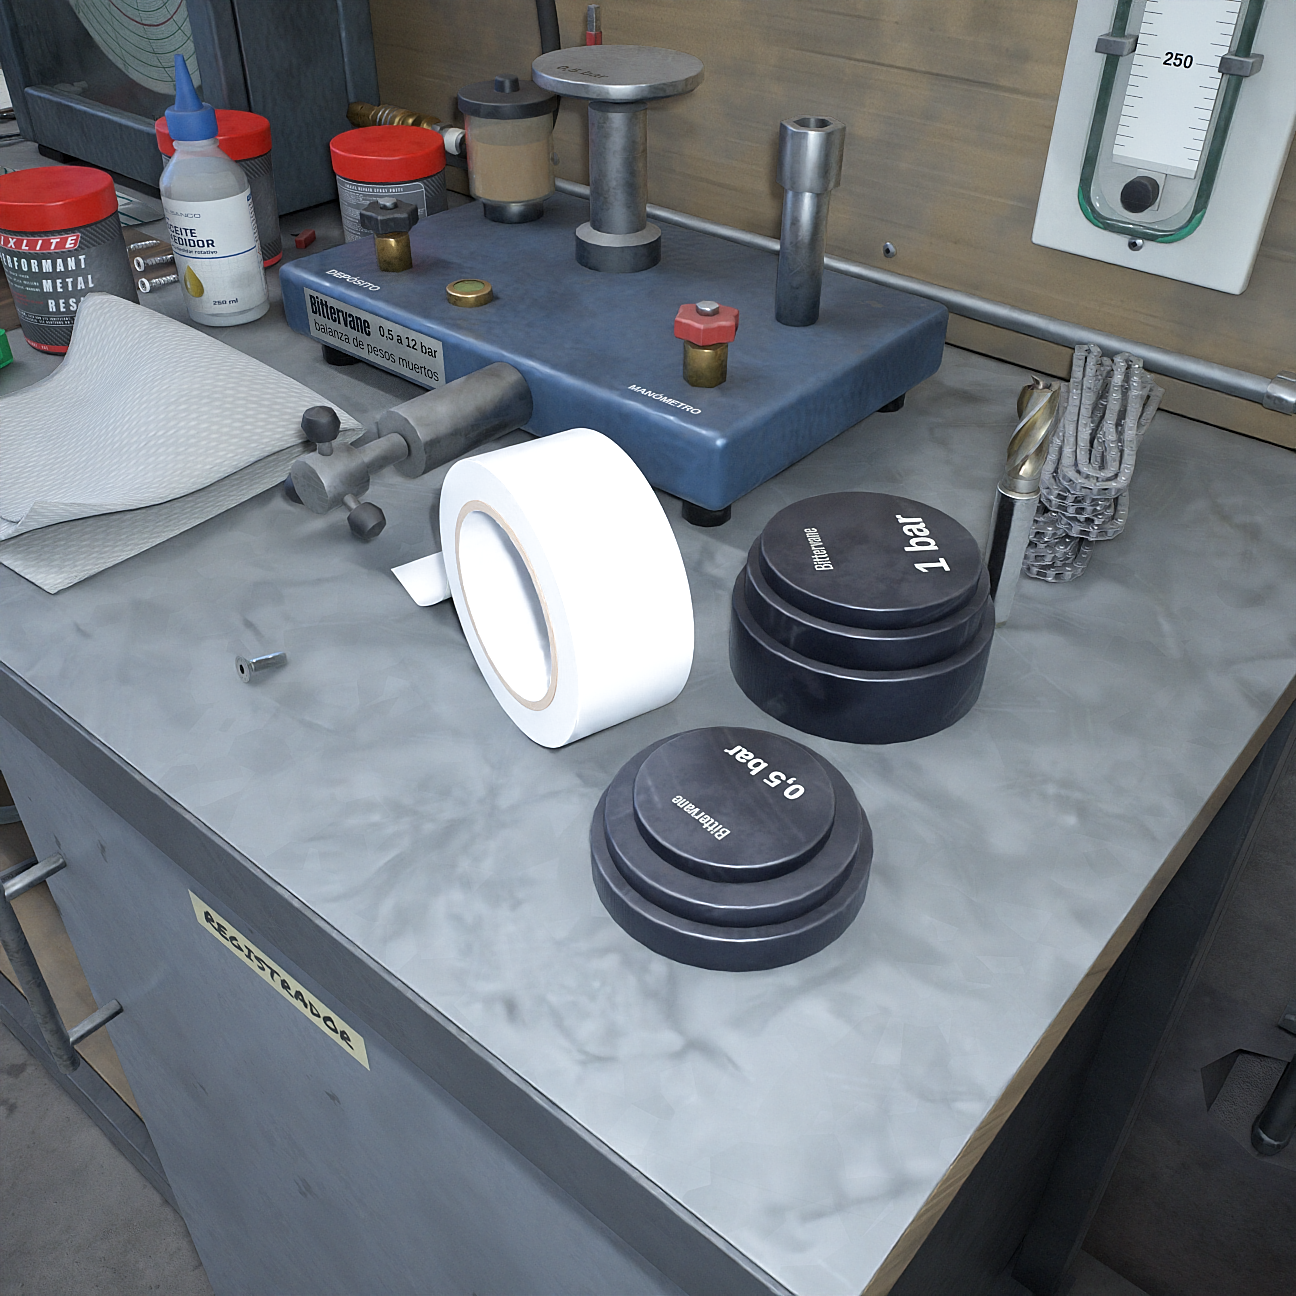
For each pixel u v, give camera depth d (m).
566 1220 0.448
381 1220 0.606
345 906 0.436
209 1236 0.932
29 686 0.530
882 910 0.437
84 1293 1.175
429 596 0.584
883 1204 0.352
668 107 0.878
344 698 0.526
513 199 0.799
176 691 0.529
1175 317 0.718
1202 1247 1.107
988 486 0.673
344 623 0.568
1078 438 0.601
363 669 0.542
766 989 0.410
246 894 0.465
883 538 0.518
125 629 0.563
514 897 0.440
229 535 0.626
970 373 0.786
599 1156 0.366
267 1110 0.650
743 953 0.409
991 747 0.506
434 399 0.621
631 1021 0.400
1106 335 0.732
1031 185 0.737
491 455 0.463
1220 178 0.657
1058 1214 1.101
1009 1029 0.399
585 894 0.442
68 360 0.737
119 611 0.574
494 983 0.411
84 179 0.770
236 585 0.592
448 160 1.017
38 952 1.242
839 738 0.506
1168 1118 1.061
